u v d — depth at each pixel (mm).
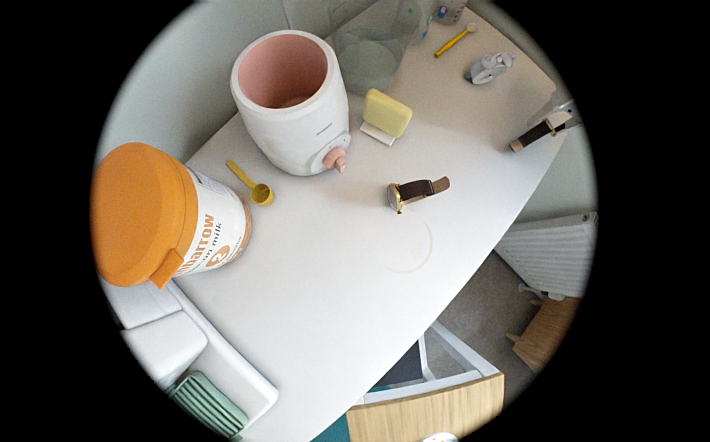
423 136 348
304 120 207
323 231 326
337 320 308
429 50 373
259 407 262
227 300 312
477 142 347
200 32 228
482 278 1138
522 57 376
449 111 355
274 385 294
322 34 390
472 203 333
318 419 287
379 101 284
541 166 342
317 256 321
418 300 312
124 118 226
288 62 248
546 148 347
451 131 350
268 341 304
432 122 352
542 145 348
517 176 339
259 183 318
